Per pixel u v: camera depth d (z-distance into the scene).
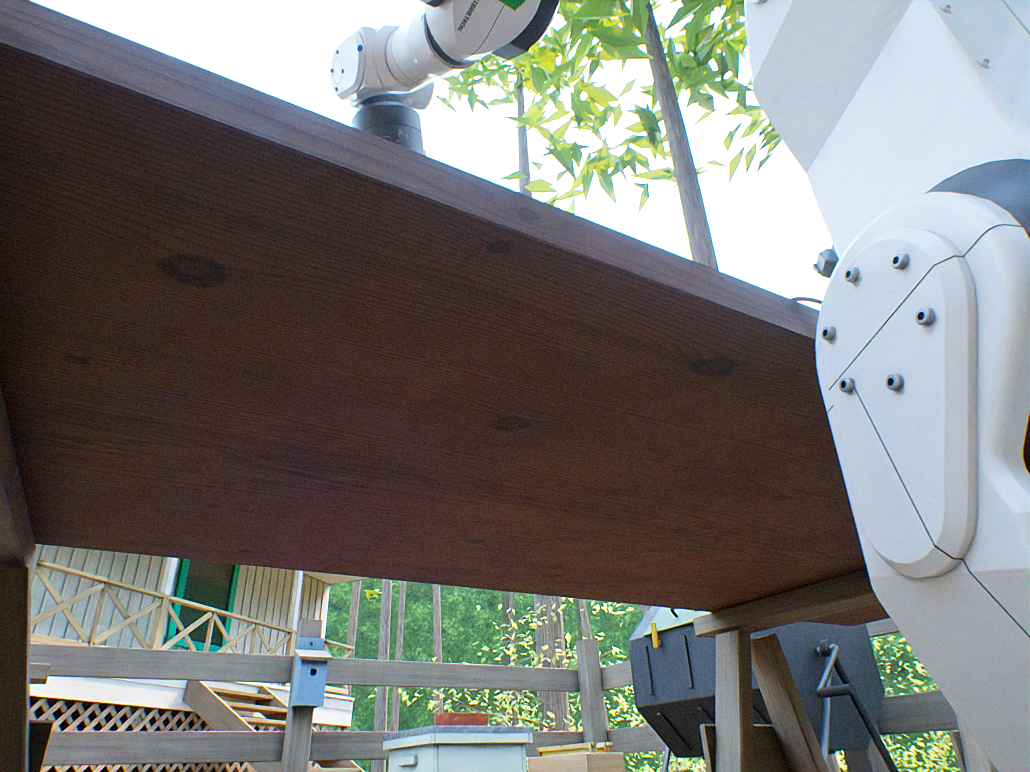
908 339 0.266
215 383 0.525
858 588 1.075
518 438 0.626
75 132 0.322
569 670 3.848
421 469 0.682
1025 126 0.280
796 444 0.656
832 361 0.310
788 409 0.591
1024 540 0.222
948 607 0.257
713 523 0.857
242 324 0.459
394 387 0.538
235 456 0.642
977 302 0.246
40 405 0.547
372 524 0.822
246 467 0.665
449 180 0.381
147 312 0.444
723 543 0.934
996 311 0.238
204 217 0.372
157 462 0.648
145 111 0.313
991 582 0.235
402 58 0.733
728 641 1.264
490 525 0.838
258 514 0.780
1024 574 0.222
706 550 0.961
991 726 0.258
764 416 0.602
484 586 1.103
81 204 0.361
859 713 2.009
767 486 0.751
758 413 0.596
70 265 0.403
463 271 0.418
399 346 0.488
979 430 0.242
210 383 0.525
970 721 0.266
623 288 0.437
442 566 0.993
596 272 0.422
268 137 0.330
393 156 0.367
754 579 1.116
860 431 0.289
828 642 2.054
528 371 0.523
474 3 0.617
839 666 2.034
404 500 0.755
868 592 1.061
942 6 0.330
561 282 0.430
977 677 0.256
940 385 0.249
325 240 0.390
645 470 0.701
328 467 0.670
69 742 2.656
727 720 1.186
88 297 0.429
